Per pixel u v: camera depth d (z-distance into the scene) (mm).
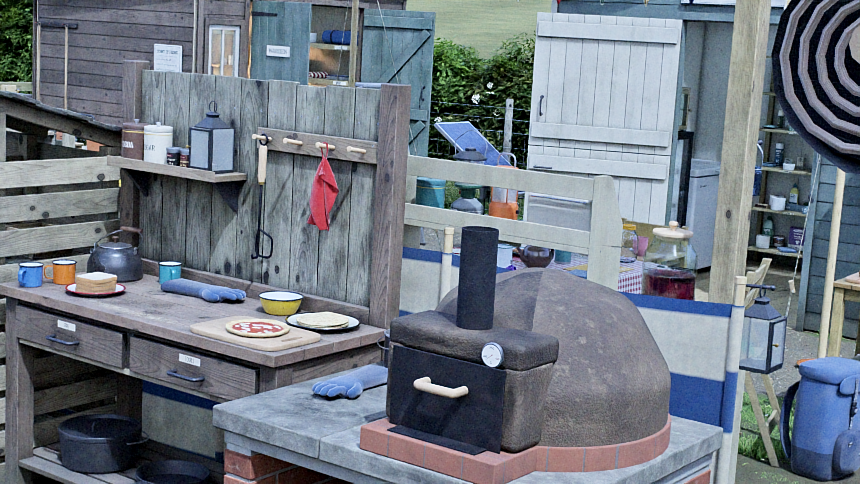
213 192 4644
